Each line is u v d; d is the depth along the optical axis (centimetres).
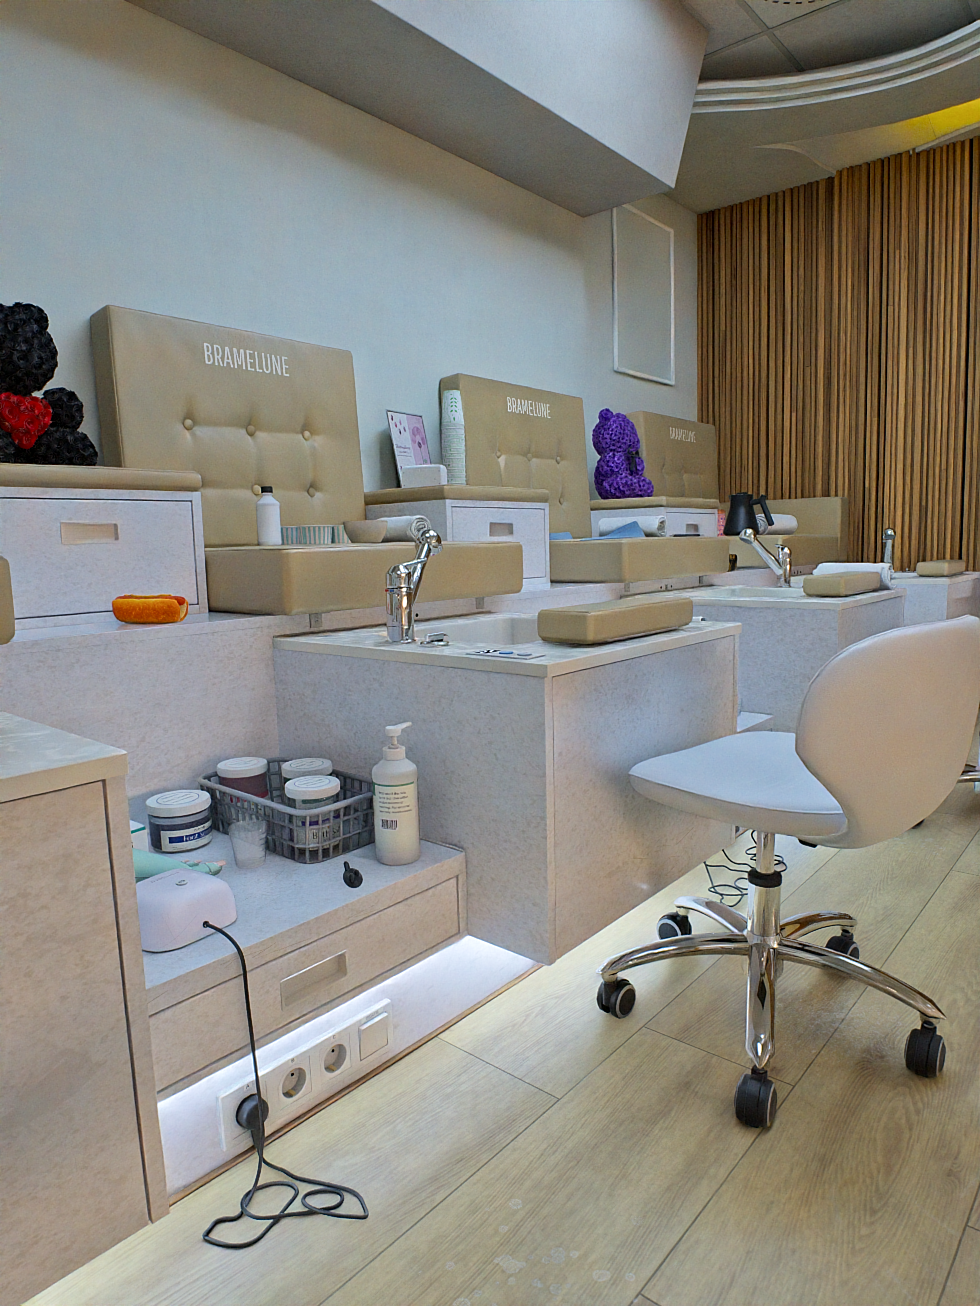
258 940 101.8
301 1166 103.5
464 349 289.7
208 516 204.4
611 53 261.5
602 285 363.7
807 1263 86.7
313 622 165.1
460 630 179.7
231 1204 97.3
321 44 213.4
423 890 124.1
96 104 189.3
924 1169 99.3
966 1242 88.2
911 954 152.1
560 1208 95.8
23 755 69.3
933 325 358.9
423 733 133.5
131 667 137.5
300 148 232.9
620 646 131.5
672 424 382.6
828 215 381.9
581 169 292.5
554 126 261.0
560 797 121.0
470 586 190.9
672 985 144.6
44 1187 67.5
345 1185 100.2
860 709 98.1
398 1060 124.9
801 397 400.3
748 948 130.9
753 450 421.2
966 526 359.9
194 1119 100.0
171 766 144.1
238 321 222.1
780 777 120.1
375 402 260.6
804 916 138.8
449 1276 86.8
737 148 350.7
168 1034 92.9
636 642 136.1
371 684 140.6
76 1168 69.5
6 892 64.1
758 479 420.8
